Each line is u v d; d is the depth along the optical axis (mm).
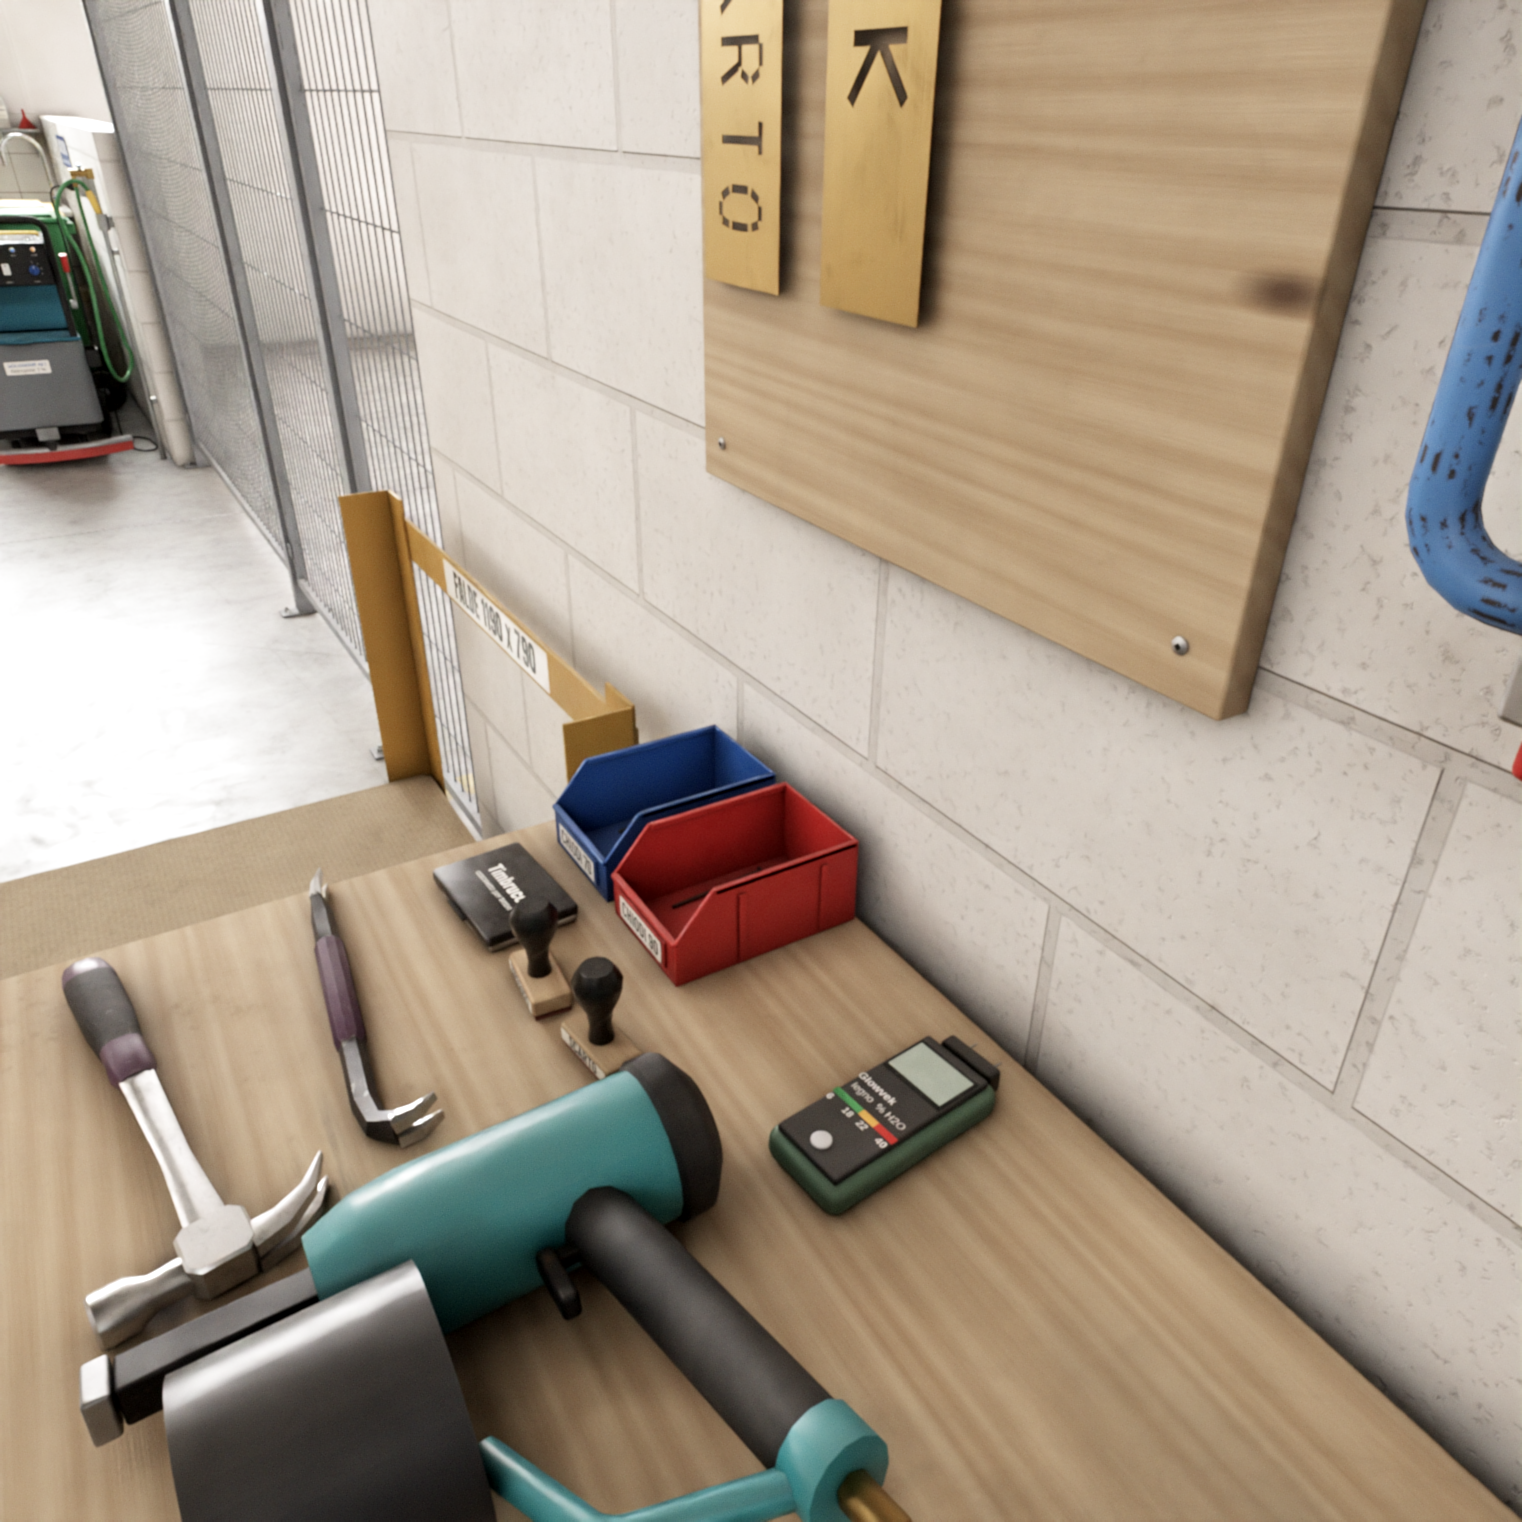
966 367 655
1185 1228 667
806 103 720
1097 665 655
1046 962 761
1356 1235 601
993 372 638
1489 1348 553
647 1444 557
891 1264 643
